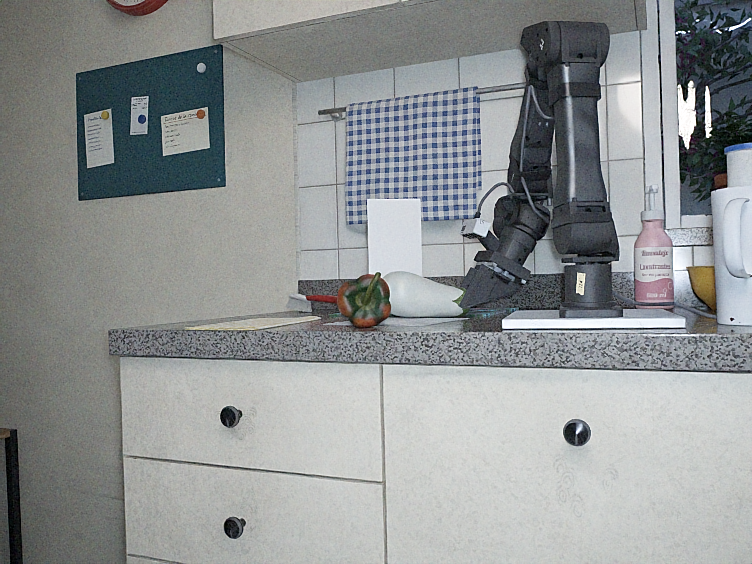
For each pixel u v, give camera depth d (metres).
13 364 2.006
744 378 0.719
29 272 1.973
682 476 0.745
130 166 1.807
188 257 1.743
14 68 1.986
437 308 1.101
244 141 1.670
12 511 1.964
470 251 1.445
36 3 1.947
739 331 0.726
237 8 1.282
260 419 0.961
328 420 0.918
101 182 1.848
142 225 1.801
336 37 1.308
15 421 2.008
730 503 0.726
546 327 0.826
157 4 1.751
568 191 0.905
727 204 0.771
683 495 0.745
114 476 1.856
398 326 0.947
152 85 1.773
